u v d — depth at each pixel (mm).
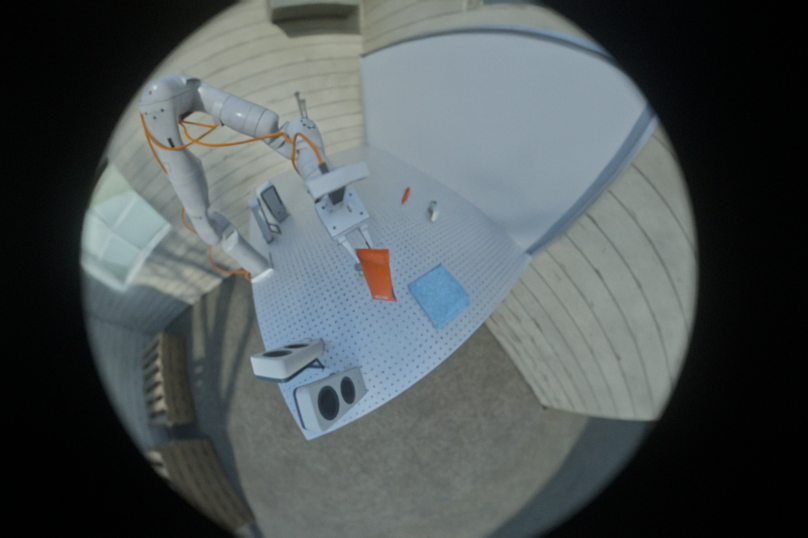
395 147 1076
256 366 217
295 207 805
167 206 520
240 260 454
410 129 836
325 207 257
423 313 508
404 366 422
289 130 200
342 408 250
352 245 650
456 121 564
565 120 195
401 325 488
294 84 595
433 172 934
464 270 592
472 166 672
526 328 858
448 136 665
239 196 1040
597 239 307
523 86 223
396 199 817
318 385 232
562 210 394
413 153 968
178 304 1078
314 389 217
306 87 664
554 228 461
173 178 116
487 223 742
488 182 651
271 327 465
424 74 462
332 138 1184
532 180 451
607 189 187
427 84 504
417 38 288
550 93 169
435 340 462
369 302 527
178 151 90
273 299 521
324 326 481
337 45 444
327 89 759
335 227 266
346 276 576
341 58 559
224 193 909
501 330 1128
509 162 494
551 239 483
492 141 496
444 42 250
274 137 196
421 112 676
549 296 626
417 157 963
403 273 584
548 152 325
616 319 260
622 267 222
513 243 677
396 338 467
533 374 880
